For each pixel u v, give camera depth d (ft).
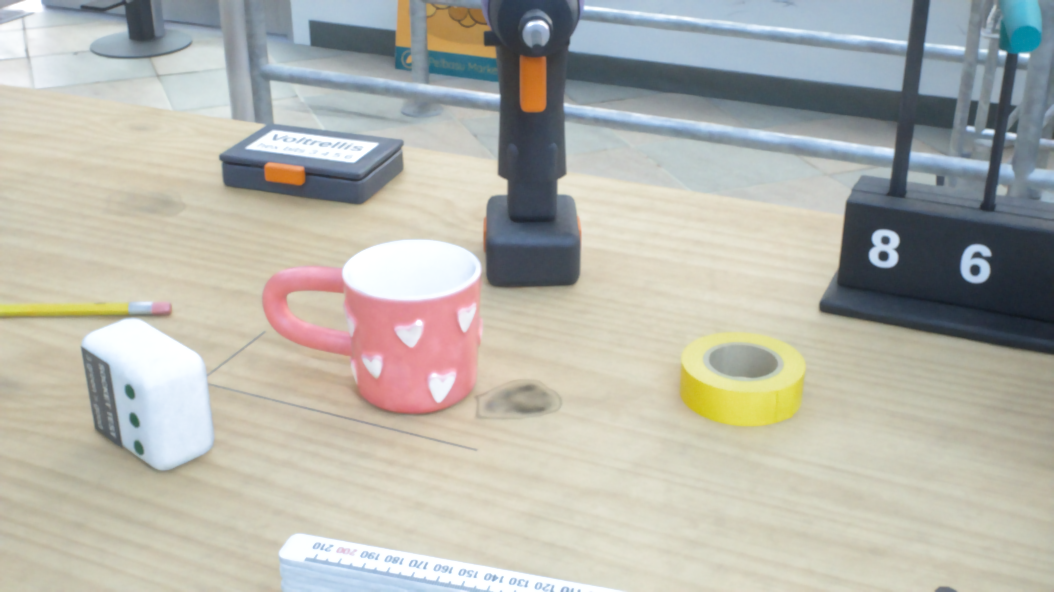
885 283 2.492
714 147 10.468
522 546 1.859
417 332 2.076
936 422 2.145
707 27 9.910
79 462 2.051
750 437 2.108
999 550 1.846
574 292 2.572
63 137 3.376
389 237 2.809
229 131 3.410
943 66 10.681
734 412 2.129
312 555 1.663
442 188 3.054
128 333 2.052
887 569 1.810
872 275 2.496
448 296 2.071
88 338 2.047
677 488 1.984
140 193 3.035
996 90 10.588
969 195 2.472
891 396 2.219
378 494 1.973
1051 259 2.345
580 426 2.139
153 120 3.490
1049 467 2.028
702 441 2.098
